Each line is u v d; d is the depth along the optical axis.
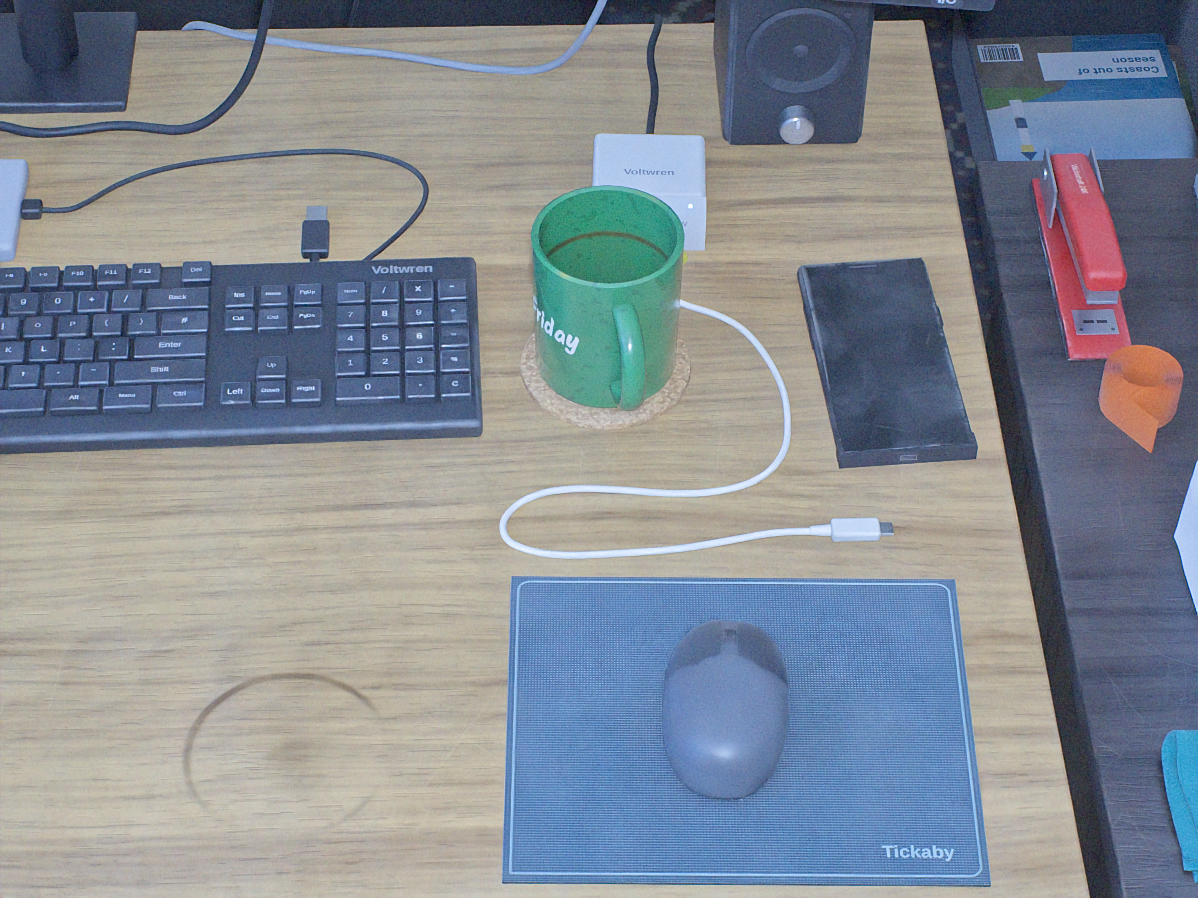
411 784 1.336
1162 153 2.766
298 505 1.463
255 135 1.675
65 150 1.664
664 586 1.421
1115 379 1.499
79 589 1.421
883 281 1.573
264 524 1.453
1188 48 2.875
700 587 1.421
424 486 1.473
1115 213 1.632
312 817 1.321
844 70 1.622
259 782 1.336
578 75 1.718
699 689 1.330
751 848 1.307
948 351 1.536
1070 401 1.522
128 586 1.422
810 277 1.575
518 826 1.315
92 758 1.345
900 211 1.632
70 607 1.412
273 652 1.392
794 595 1.418
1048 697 1.377
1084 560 1.440
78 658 1.389
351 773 1.340
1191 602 1.421
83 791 1.331
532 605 1.412
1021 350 1.550
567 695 1.371
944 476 1.482
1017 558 1.441
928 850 1.307
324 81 1.712
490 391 1.524
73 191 1.638
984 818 1.324
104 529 1.450
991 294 2.662
